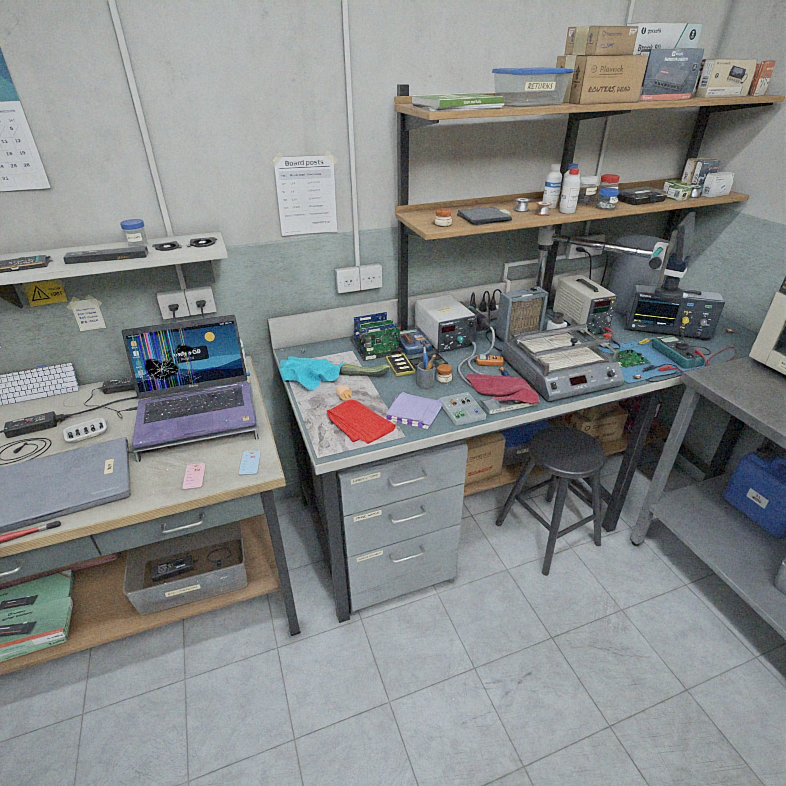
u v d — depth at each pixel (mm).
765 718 1568
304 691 1642
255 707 1603
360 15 1480
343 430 1472
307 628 1820
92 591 1675
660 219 2265
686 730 1542
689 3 1801
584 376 1627
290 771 1461
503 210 1680
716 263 2116
